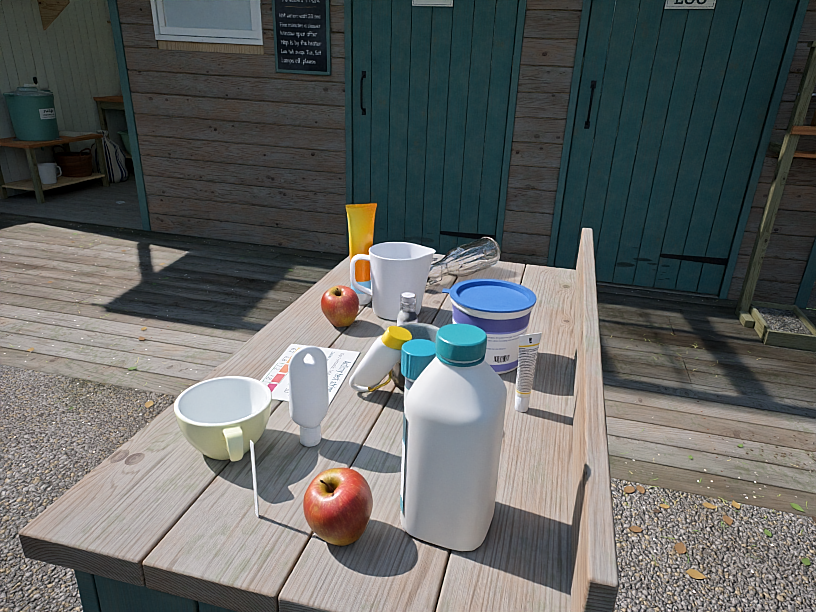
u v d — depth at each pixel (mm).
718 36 3045
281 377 784
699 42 3074
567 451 661
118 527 537
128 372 2481
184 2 3700
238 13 3639
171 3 3724
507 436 683
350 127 3685
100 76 5904
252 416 600
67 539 523
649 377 2603
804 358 2821
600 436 535
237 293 3314
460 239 3785
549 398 763
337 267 1197
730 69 3084
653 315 3234
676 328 3085
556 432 694
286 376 787
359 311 999
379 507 569
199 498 573
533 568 509
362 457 638
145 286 3362
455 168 3627
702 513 1828
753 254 3132
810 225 3250
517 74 3330
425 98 3521
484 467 488
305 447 651
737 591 1568
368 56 3517
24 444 2025
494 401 483
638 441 2156
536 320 989
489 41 3320
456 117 3515
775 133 3134
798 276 3359
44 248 3906
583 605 400
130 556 507
